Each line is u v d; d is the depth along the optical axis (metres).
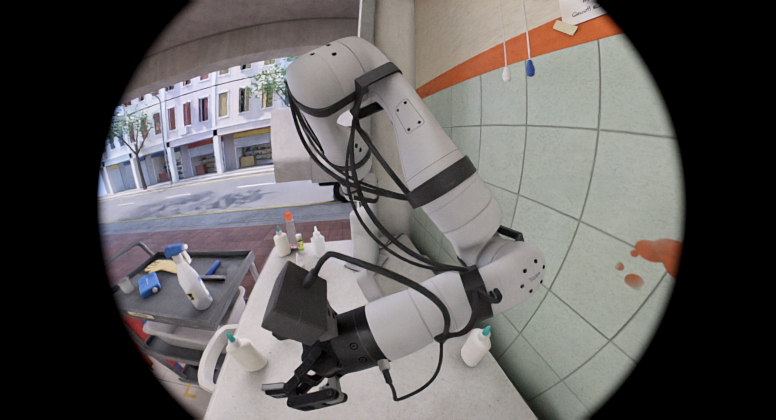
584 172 0.194
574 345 0.179
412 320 0.155
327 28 1.728
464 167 0.162
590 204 0.188
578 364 0.158
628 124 0.113
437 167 0.162
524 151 0.313
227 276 0.563
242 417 0.144
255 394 0.195
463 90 0.464
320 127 0.209
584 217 0.200
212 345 0.269
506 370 0.321
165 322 0.280
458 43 0.423
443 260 0.701
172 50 1.065
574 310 0.199
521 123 0.304
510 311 0.354
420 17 0.592
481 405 0.204
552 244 0.263
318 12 1.496
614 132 0.135
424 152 0.166
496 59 0.315
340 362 0.145
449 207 0.167
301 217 3.194
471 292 0.154
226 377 0.205
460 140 0.530
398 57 0.719
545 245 0.278
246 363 0.227
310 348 0.165
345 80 0.158
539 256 0.155
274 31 1.537
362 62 0.156
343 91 0.166
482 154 0.444
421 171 0.169
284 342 0.337
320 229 2.776
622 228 0.138
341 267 0.660
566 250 0.232
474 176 0.168
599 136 0.158
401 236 0.897
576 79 0.164
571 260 0.220
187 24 0.849
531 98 0.262
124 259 1.154
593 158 0.175
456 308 0.157
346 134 0.278
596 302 0.163
